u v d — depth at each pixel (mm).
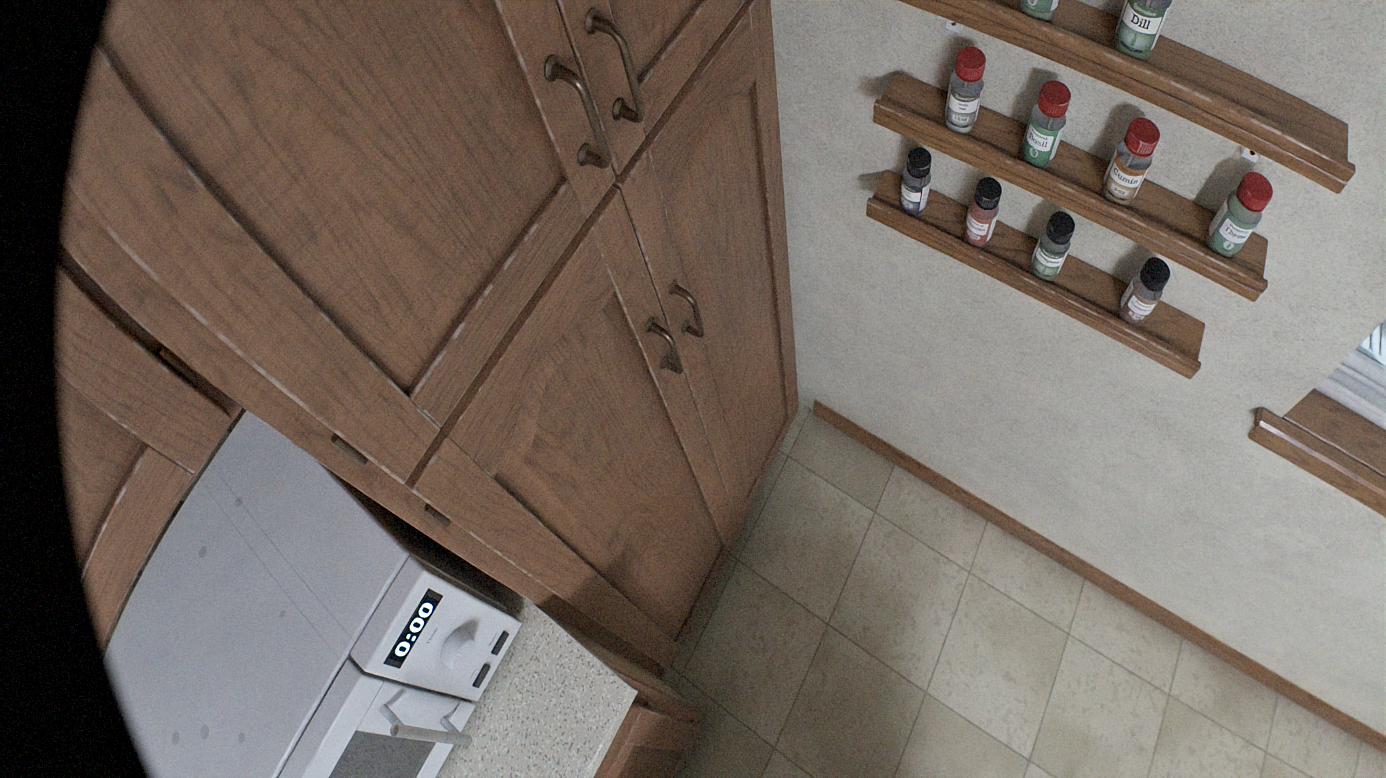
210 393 533
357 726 653
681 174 852
